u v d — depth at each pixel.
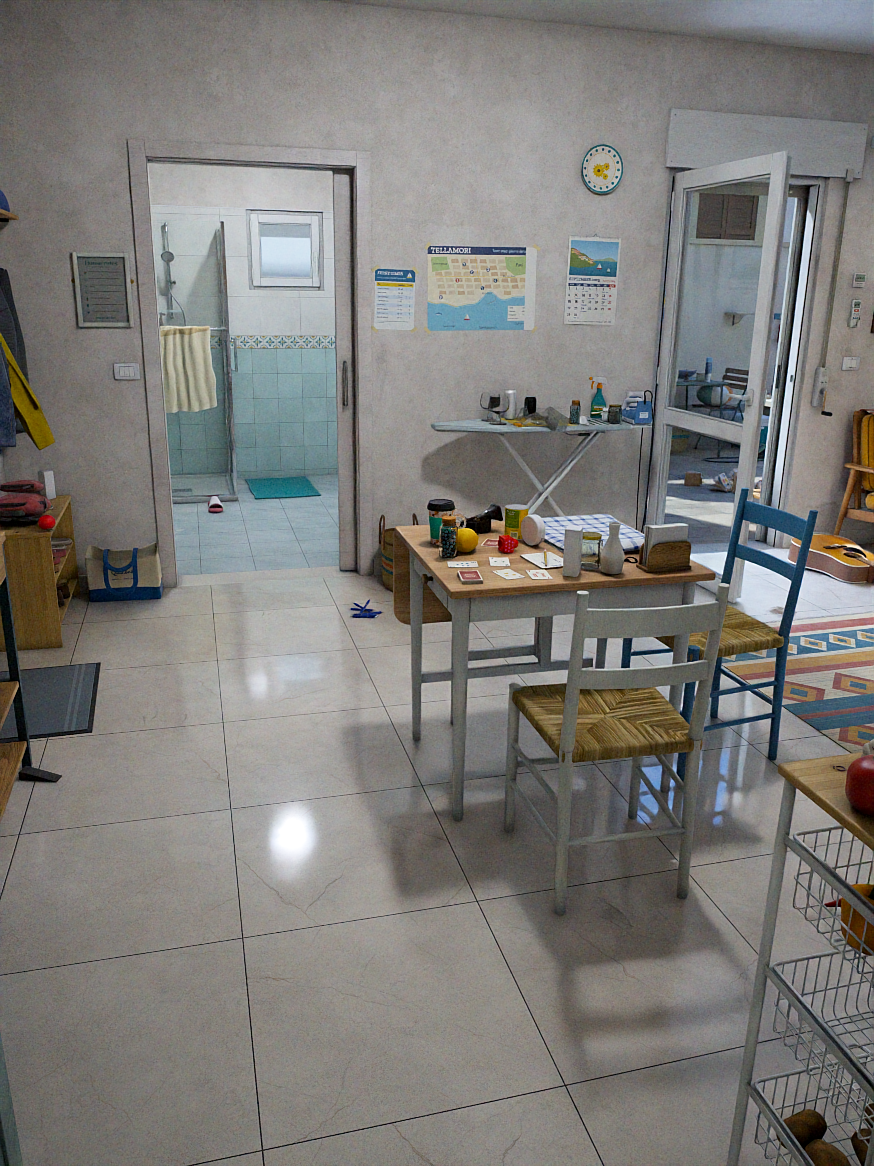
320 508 6.606
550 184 4.726
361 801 2.840
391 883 2.449
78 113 4.093
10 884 2.416
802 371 5.456
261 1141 1.697
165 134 4.207
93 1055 1.881
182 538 5.766
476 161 4.598
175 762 3.053
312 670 3.808
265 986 2.079
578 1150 1.690
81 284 4.294
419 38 4.363
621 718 2.474
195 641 4.097
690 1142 1.708
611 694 2.537
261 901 2.368
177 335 6.284
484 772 3.023
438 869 2.512
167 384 6.336
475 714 3.436
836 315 5.376
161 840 2.622
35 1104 1.764
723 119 4.826
